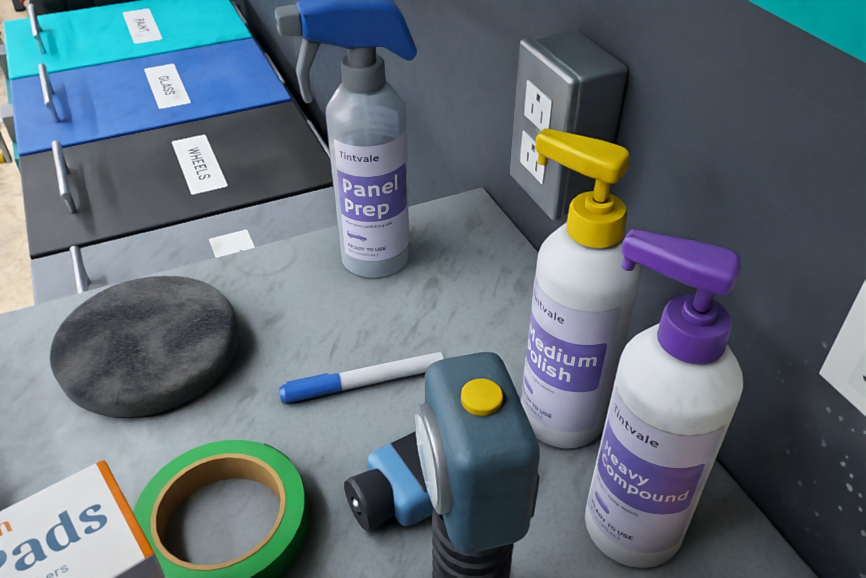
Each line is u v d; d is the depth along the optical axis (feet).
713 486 1.735
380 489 1.604
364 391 1.935
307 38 1.792
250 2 5.428
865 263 1.266
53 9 5.192
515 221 2.442
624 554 1.564
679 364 1.257
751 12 1.342
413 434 1.714
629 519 1.484
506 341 2.062
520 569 1.589
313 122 4.665
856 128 1.215
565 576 1.578
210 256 3.275
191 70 4.506
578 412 1.708
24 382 1.957
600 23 1.748
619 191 1.862
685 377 1.250
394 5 1.821
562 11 1.875
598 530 1.585
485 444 1.057
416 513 1.611
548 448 1.809
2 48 6.674
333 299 2.182
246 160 3.815
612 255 1.468
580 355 1.587
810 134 1.298
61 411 1.889
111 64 4.557
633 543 1.526
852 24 1.172
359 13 1.785
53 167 3.765
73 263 3.025
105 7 5.152
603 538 1.580
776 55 1.318
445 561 1.333
